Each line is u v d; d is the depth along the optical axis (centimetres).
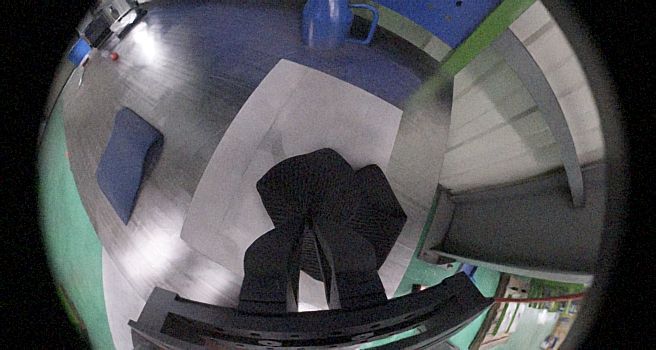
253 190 18.1
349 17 18.2
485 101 43.7
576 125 17.4
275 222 14.3
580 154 20.4
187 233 15.5
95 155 11.9
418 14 20.5
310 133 20.5
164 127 16.8
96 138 12.2
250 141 19.0
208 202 16.7
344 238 8.3
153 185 15.3
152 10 19.3
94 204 10.8
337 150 20.7
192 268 14.8
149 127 15.2
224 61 20.3
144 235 13.7
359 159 21.0
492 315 100.0
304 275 17.3
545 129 30.7
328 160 16.6
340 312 5.3
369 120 22.3
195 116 18.1
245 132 19.0
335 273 6.6
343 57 24.0
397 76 25.4
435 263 104.4
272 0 25.4
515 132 43.4
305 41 22.4
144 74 16.8
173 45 19.0
